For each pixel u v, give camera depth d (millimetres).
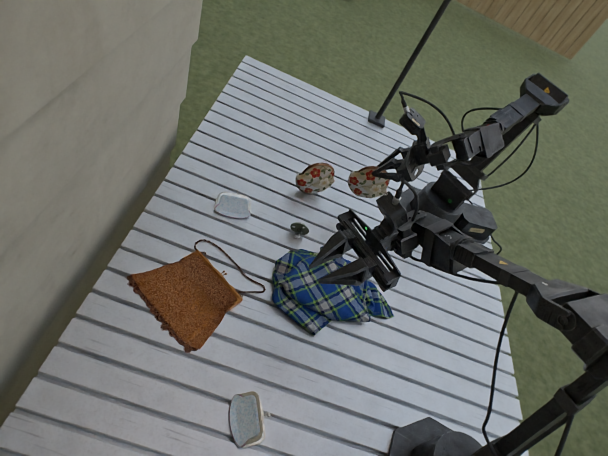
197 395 720
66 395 652
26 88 422
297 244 1015
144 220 901
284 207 1077
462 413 887
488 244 1294
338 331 918
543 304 539
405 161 969
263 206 1053
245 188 1069
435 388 905
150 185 1097
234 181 1071
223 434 703
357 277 733
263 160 1161
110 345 720
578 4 5838
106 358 709
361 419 799
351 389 830
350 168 1282
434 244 731
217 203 984
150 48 712
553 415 567
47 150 517
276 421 741
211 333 796
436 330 1004
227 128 1192
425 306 1039
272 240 997
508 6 5997
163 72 810
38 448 600
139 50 673
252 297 888
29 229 560
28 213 523
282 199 1093
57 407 638
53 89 466
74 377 671
